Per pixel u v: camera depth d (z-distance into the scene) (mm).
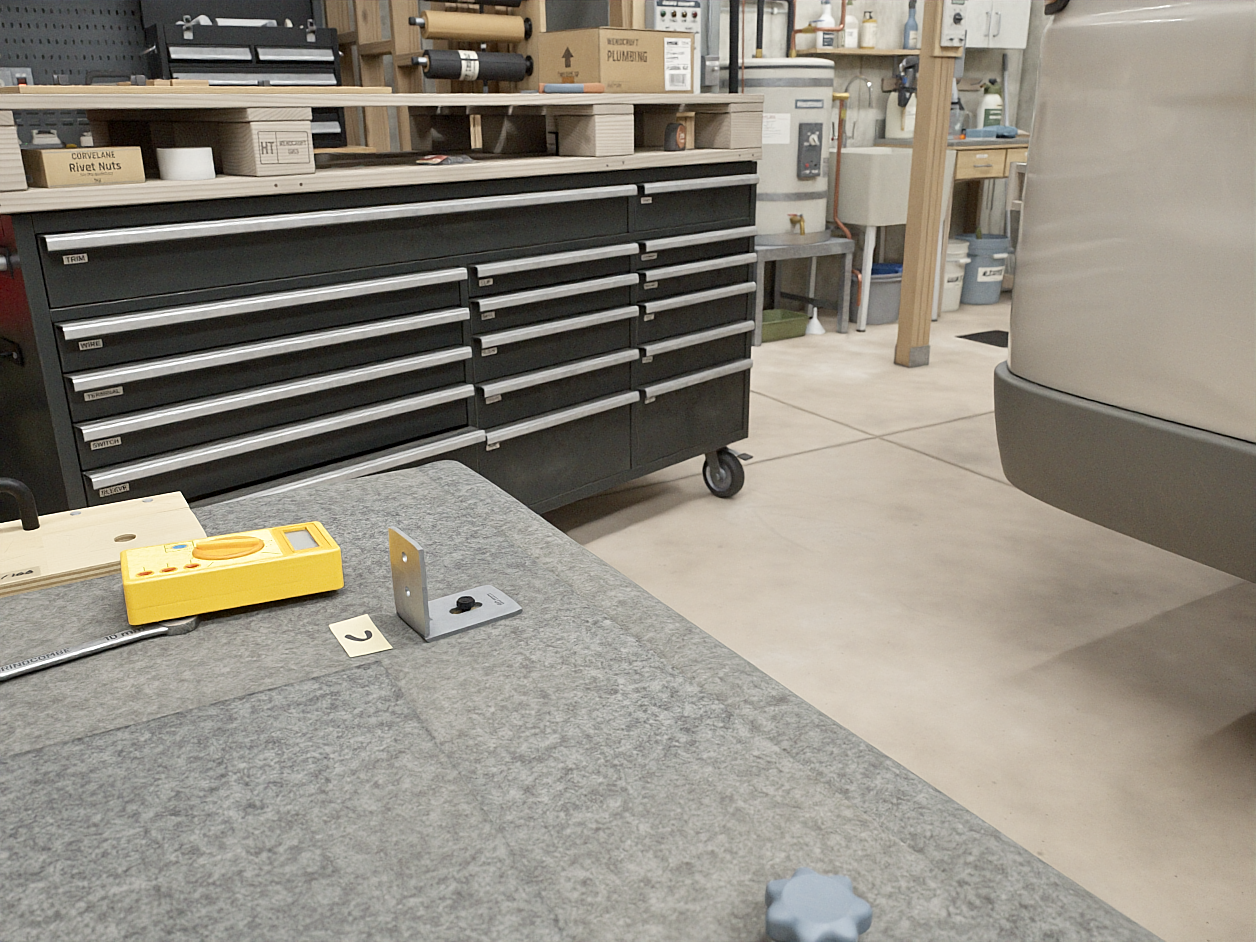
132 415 1723
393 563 623
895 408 3933
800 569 2585
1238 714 1961
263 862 423
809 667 2137
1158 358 1543
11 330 1678
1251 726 1923
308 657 591
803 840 441
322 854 427
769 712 530
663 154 2484
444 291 2139
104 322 1641
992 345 4925
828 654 2187
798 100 4704
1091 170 1580
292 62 3606
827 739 507
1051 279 1686
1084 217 1606
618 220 2457
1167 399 1548
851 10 5270
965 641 2234
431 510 804
